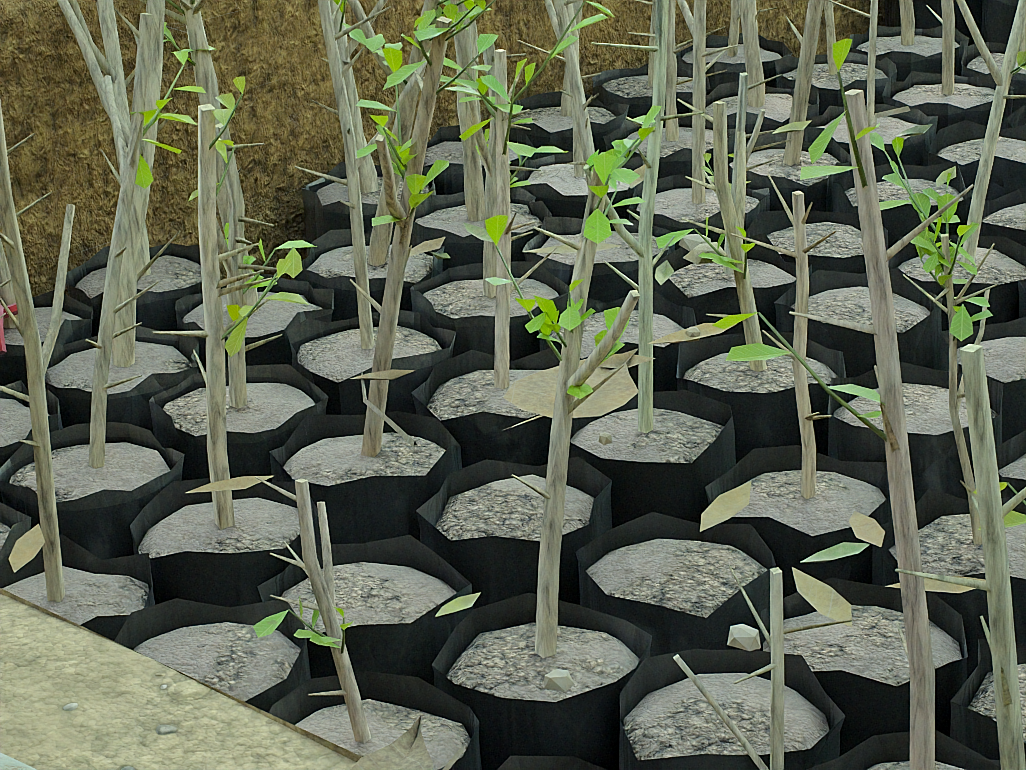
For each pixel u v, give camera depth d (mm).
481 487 1086
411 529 1091
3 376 1257
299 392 1190
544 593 926
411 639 965
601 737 906
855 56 1702
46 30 1335
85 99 1366
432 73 1022
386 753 753
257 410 1166
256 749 777
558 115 1604
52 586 991
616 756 911
